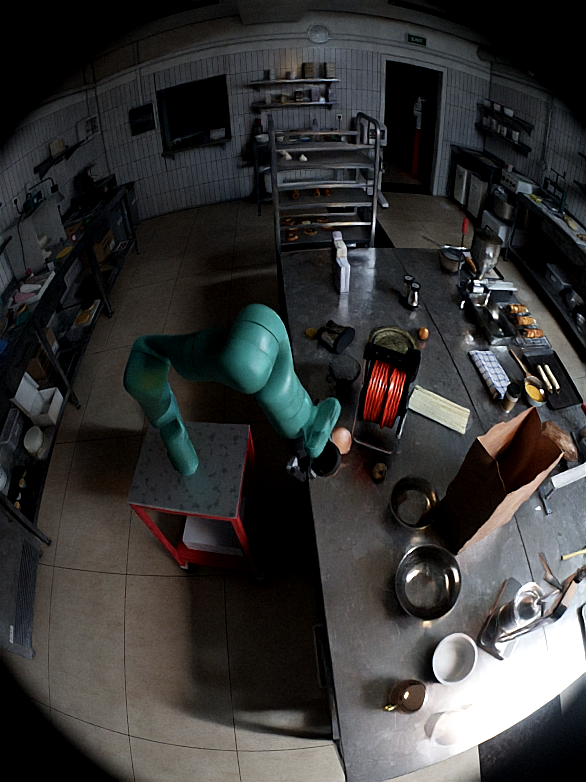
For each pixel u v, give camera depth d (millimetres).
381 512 1046
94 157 3434
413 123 5462
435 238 3910
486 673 702
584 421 1190
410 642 801
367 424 1242
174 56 2966
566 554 868
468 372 1377
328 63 3238
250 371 422
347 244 2528
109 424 2364
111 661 1390
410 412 1266
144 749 1094
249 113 3834
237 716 1283
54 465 2144
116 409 2447
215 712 1289
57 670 1273
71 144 2766
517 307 1564
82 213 2801
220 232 4075
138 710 1239
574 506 967
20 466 1852
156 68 3039
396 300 1670
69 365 2423
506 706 618
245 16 2315
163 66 3046
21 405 1893
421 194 4903
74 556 1748
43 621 1446
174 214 4649
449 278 1807
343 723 676
